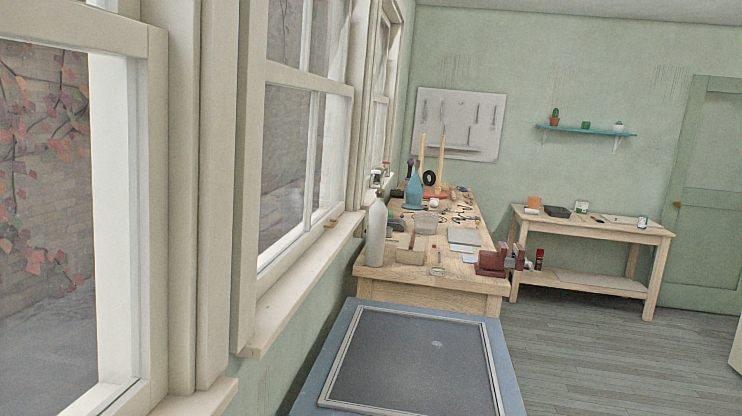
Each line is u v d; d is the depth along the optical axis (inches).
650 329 151.29
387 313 68.68
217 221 27.93
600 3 145.17
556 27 165.28
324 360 54.75
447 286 74.51
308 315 57.98
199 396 28.72
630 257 173.85
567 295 174.59
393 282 77.30
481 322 67.74
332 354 56.22
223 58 26.24
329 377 50.67
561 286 160.32
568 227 155.81
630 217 168.22
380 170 112.24
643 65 163.89
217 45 25.38
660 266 153.52
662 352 136.14
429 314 69.85
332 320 75.37
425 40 172.04
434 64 173.25
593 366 124.50
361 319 65.59
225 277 30.05
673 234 150.25
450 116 175.21
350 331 61.39
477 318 70.02
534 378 116.00
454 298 76.42
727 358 136.19
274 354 45.46
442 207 129.41
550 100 170.23
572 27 164.59
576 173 173.93
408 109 177.67
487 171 178.17
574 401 107.90
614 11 153.41
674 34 160.73
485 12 167.46
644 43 162.51
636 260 173.35
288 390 52.54
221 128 27.01
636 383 118.08
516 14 166.22
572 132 171.34
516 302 163.32
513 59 169.23
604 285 163.41
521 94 171.18
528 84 170.19
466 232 102.21
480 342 61.88
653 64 163.40
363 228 85.80
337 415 45.31
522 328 143.31
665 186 170.62
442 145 144.15
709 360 133.93
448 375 53.36
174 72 24.71
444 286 74.57
